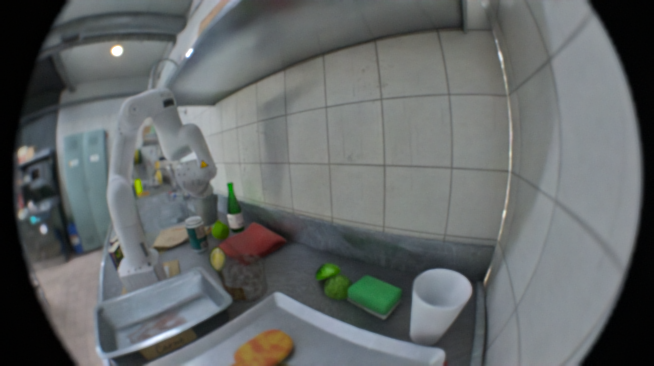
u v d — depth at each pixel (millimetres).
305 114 543
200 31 395
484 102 289
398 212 439
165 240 571
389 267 457
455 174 352
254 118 680
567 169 85
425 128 373
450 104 333
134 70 1927
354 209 506
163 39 1421
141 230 319
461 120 326
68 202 1102
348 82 452
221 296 288
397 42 361
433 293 262
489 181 310
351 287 356
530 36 100
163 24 1050
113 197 247
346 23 318
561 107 84
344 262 509
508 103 271
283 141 611
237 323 234
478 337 183
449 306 237
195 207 741
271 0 223
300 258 539
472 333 203
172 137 383
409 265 425
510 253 219
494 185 305
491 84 270
